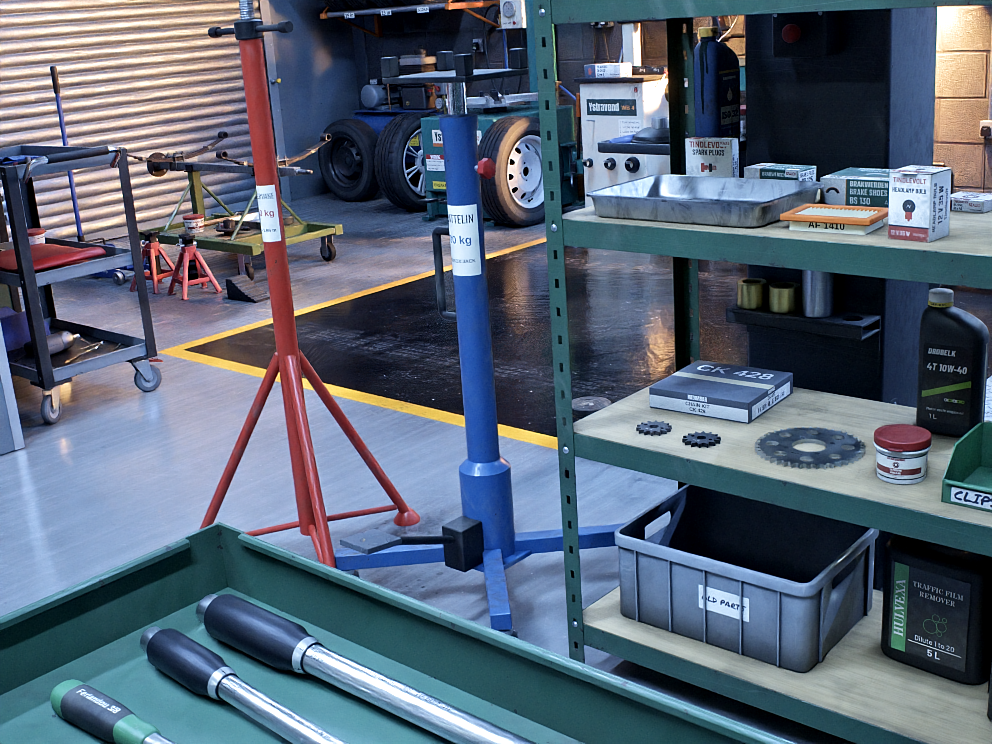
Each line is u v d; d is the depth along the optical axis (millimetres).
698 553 2398
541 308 4959
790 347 2376
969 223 1712
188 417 3879
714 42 2259
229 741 657
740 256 1753
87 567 2827
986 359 1891
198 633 778
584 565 2672
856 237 1666
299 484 2673
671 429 2054
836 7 1552
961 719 1811
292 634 717
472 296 2344
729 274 5331
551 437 3477
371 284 5621
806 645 1954
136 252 4014
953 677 1906
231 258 6496
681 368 2378
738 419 2062
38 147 4295
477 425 2425
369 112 8331
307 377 2652
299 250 6584
